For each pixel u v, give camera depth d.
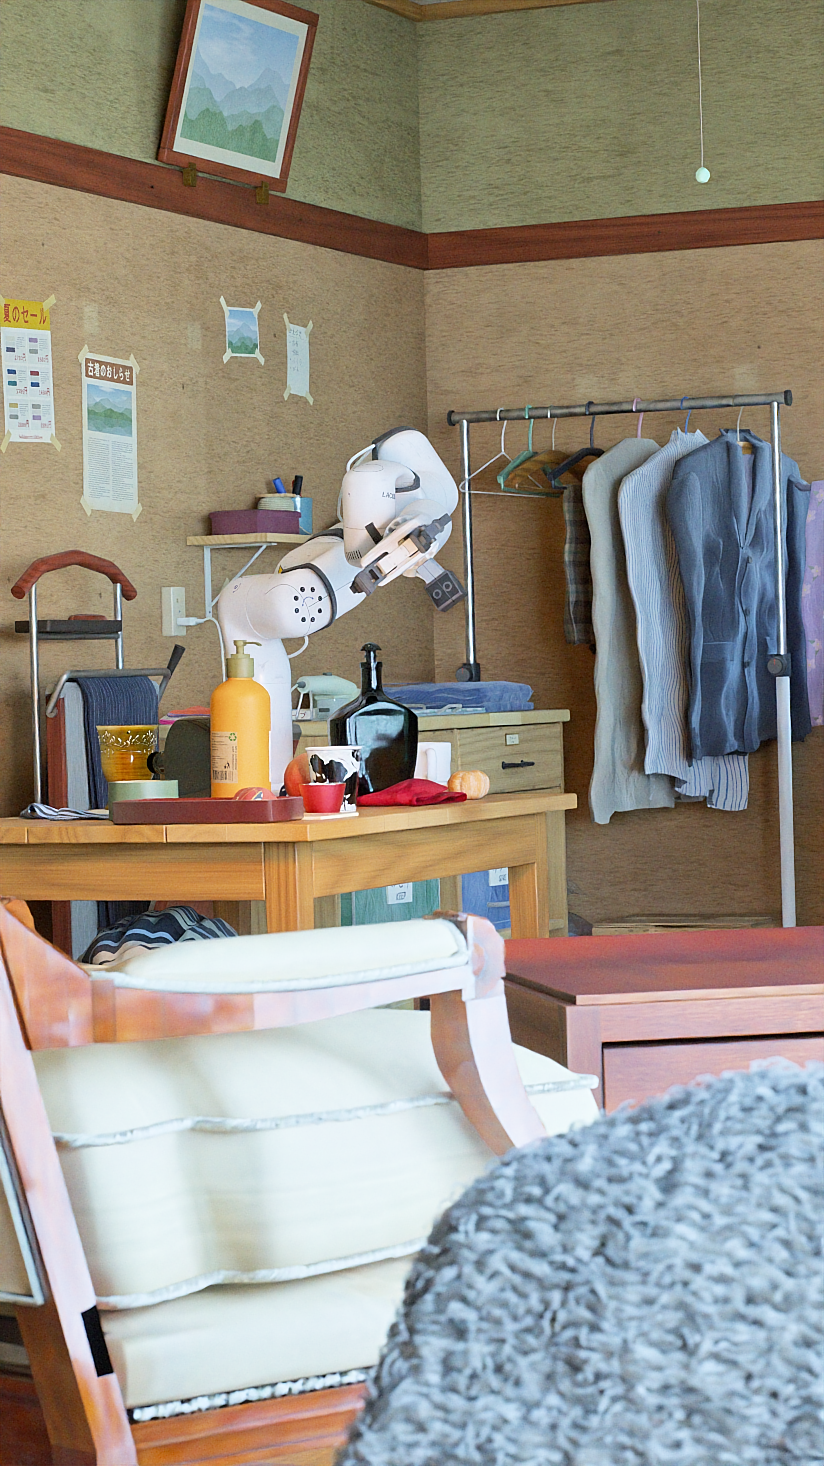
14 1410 2.549
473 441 8.053
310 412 7.530
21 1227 2.453
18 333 6.412
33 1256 2.459
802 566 7.624
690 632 7.295
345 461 7.687
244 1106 2.593
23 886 4.512
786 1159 1.852
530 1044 3.565
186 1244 2.579
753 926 7.366
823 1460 1.777
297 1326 2.602
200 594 7.050
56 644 6.520
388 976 2.648
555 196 7.953
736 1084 1.952
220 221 7.121
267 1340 2.583
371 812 4.610
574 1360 1.858
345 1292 2.653
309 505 7.282
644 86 7.858
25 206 6.445
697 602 7.312
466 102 8.037
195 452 7.042
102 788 6.213
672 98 7.831
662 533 7.448
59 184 6.527
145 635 6.836
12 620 6.376
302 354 7.496
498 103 8.005
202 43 6.921
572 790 7.975
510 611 8.026
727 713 7.456
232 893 4.388
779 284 7.741
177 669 6.954
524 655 8.015
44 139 6.469
